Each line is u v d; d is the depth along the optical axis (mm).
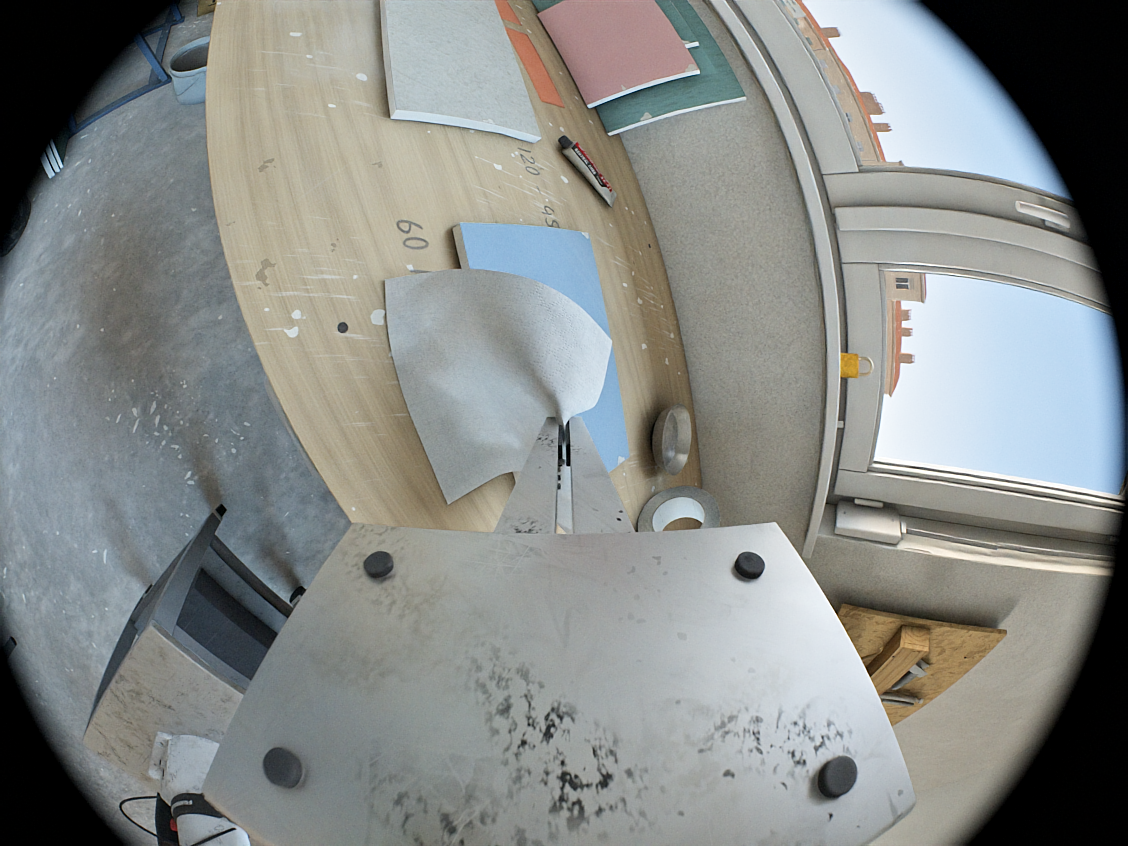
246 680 261
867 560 437
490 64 186
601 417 360
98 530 274
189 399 511
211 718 179
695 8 134
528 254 265
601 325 346
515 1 175
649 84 251
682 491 466
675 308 504
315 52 84
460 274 187
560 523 233
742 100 224
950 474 300
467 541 62
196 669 187
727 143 288
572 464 126
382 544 61
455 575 54
